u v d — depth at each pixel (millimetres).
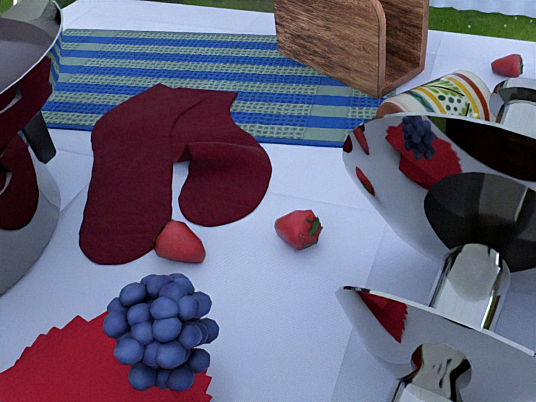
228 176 493
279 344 350
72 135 542
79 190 471
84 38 733
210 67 669
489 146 250
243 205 462
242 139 540
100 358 307
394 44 670
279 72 662
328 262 414
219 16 812
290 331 359
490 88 648
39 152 457
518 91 352
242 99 607
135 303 254
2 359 321
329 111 591
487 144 250
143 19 799
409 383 259
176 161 506
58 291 374
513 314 375
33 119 446
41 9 431
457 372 237
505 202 258
